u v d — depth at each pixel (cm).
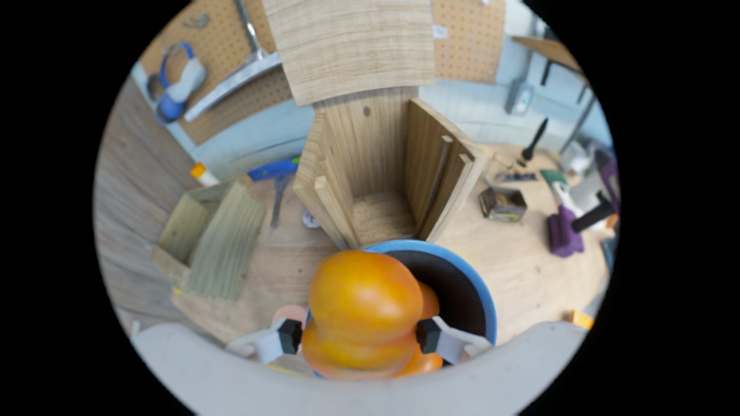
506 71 21.0
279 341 5.9
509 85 25.1
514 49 14.7
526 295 15.9
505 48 15.8
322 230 33.6
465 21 13.5
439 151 12.6
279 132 43.9
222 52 17.8
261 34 17.4
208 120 32.8
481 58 19.8
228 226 26.9
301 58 11.4
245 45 18.5
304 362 17.8
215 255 22.6
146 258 22.2
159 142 28.0
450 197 12.5
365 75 13.6
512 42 13.4
